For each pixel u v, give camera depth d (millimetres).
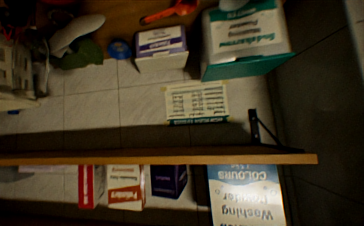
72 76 669
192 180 512
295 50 400
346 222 313
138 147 567
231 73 416
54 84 688
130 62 610
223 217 373
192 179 512
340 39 295
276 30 339
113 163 387
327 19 315
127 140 580
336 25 300
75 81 663
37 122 688
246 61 348
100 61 570
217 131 509
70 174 622
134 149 515
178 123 539
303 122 395
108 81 625
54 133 661
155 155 373
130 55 563
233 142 495
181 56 441
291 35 409
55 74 692
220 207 376
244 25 358
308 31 359
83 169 476
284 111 459
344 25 287
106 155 419
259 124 483
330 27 311
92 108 629
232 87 512
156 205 531
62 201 618
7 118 733
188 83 545
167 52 421
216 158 332
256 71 412
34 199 650
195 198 504
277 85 479
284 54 329
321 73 337
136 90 592
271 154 310
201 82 485
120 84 611
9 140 716
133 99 591
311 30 352
